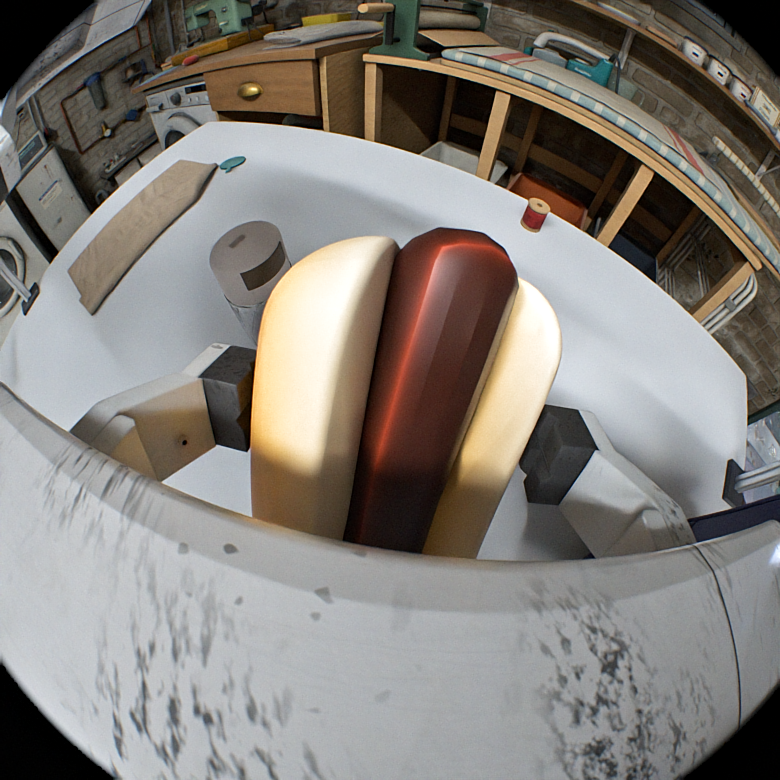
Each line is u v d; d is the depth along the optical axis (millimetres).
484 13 419
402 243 357
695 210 604
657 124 383
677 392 310
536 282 349
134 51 610
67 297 318
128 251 336
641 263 889
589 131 703
